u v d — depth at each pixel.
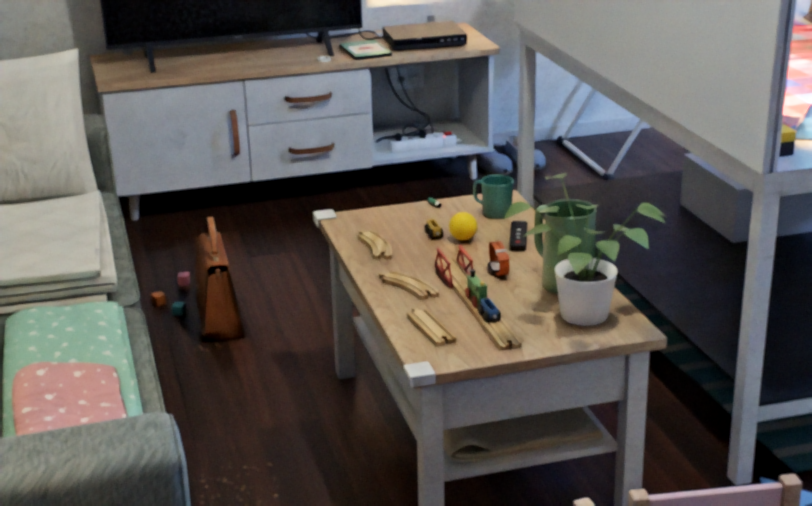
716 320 3.210
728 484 2.966
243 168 4.470
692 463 3.046
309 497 2.946
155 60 4.478
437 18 4.883
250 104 4.387
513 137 5.104
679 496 2.050
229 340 3.662
